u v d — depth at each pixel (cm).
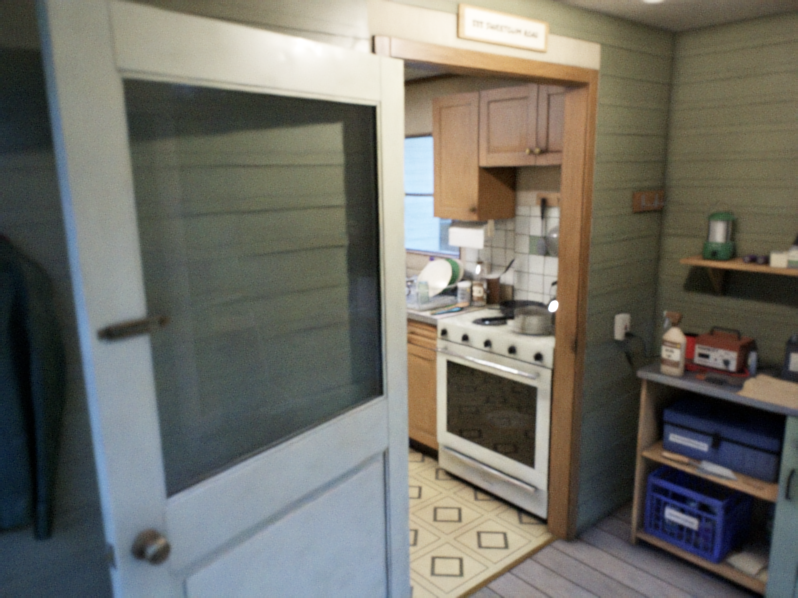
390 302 188.3
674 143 292.0
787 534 232.6
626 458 315.8
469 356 322.3
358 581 192.4
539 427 293.8
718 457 260.5
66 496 142.9
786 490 226.7
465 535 297.3
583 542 290.2
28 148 127.6
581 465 288.3
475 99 337.7
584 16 239.2
